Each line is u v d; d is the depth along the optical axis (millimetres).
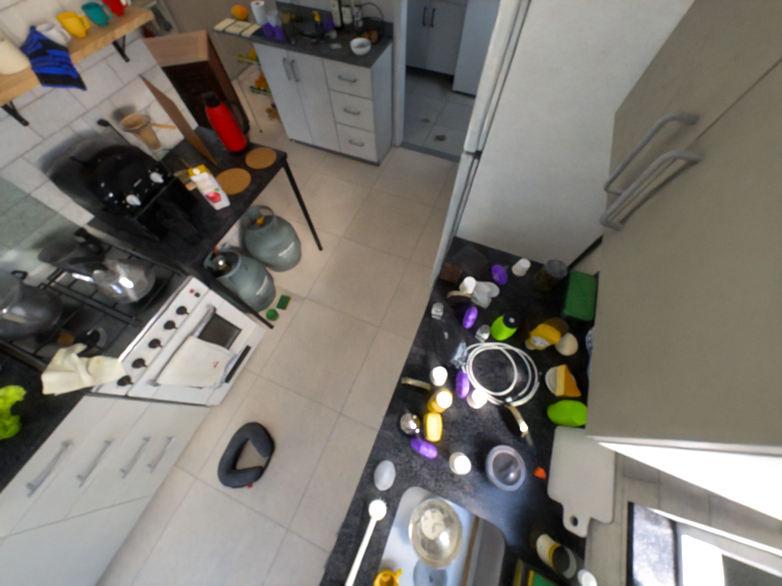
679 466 298
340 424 1712
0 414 843
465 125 3005
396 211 2471
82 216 1259
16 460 865
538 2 645
